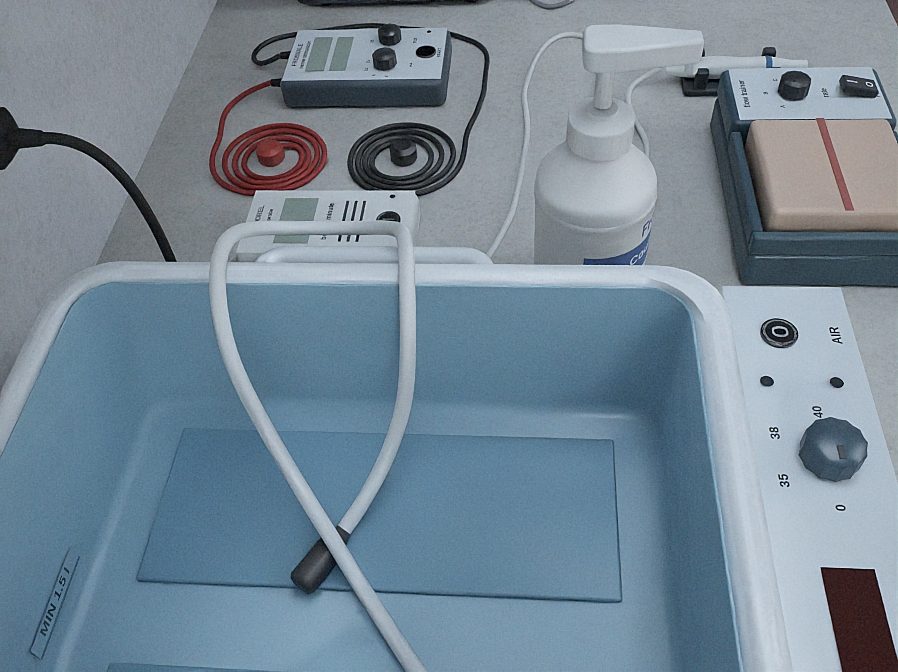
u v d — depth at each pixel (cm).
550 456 45.1
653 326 41.2
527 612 40.3
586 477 44.2
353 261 45.4
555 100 69.2
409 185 63.0
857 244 51.6
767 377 37.9
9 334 50.5
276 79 70.7
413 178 63.9
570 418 47.0
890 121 57.1
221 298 40.3
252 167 66.2
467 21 77.5
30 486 37.7
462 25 77.1
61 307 40.8
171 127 70.1
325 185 64.3
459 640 39.6
